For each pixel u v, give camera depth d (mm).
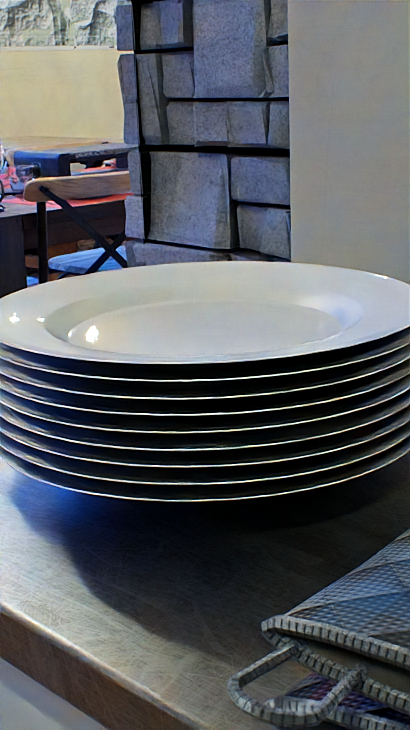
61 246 5313
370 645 322
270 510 538
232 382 522
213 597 451
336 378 506
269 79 974
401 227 896
